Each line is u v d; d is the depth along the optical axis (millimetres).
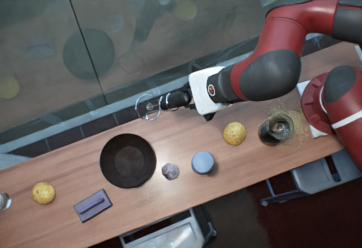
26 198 1415
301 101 1409
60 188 1417
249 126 1426
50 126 2387
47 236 1397
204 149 1420
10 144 2380
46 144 2378
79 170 1423
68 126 2384
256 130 1424
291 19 791
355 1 767
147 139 1430
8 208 1413
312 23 805
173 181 1409
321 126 1393
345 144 1075
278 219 2427
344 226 2412
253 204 2442
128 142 1417
